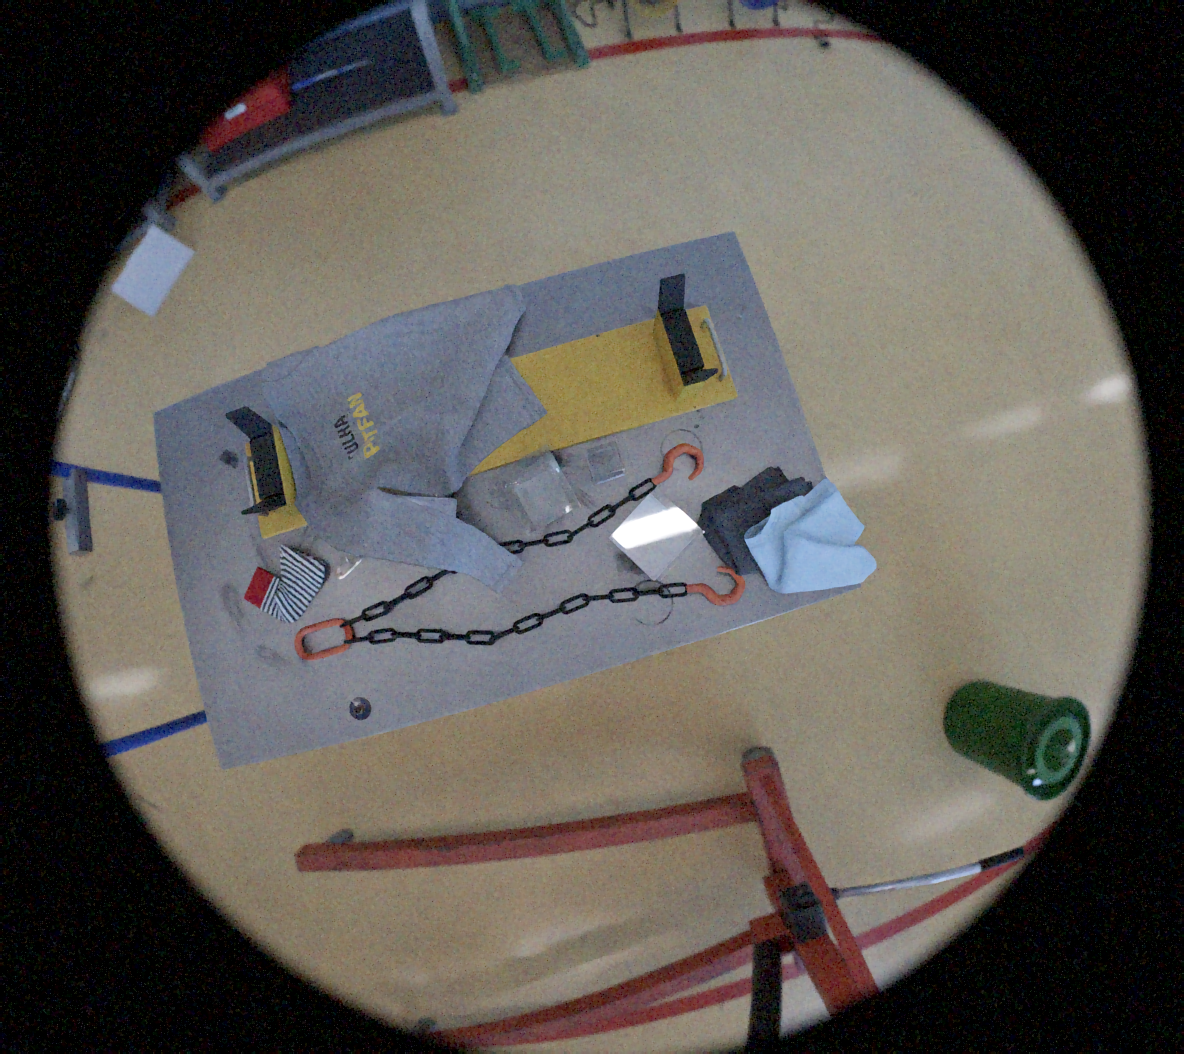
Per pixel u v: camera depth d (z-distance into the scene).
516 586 0.808
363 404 0.821
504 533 0.817
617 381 0.833
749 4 1.775
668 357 0.790
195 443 0.830
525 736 1.549
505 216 1.737
